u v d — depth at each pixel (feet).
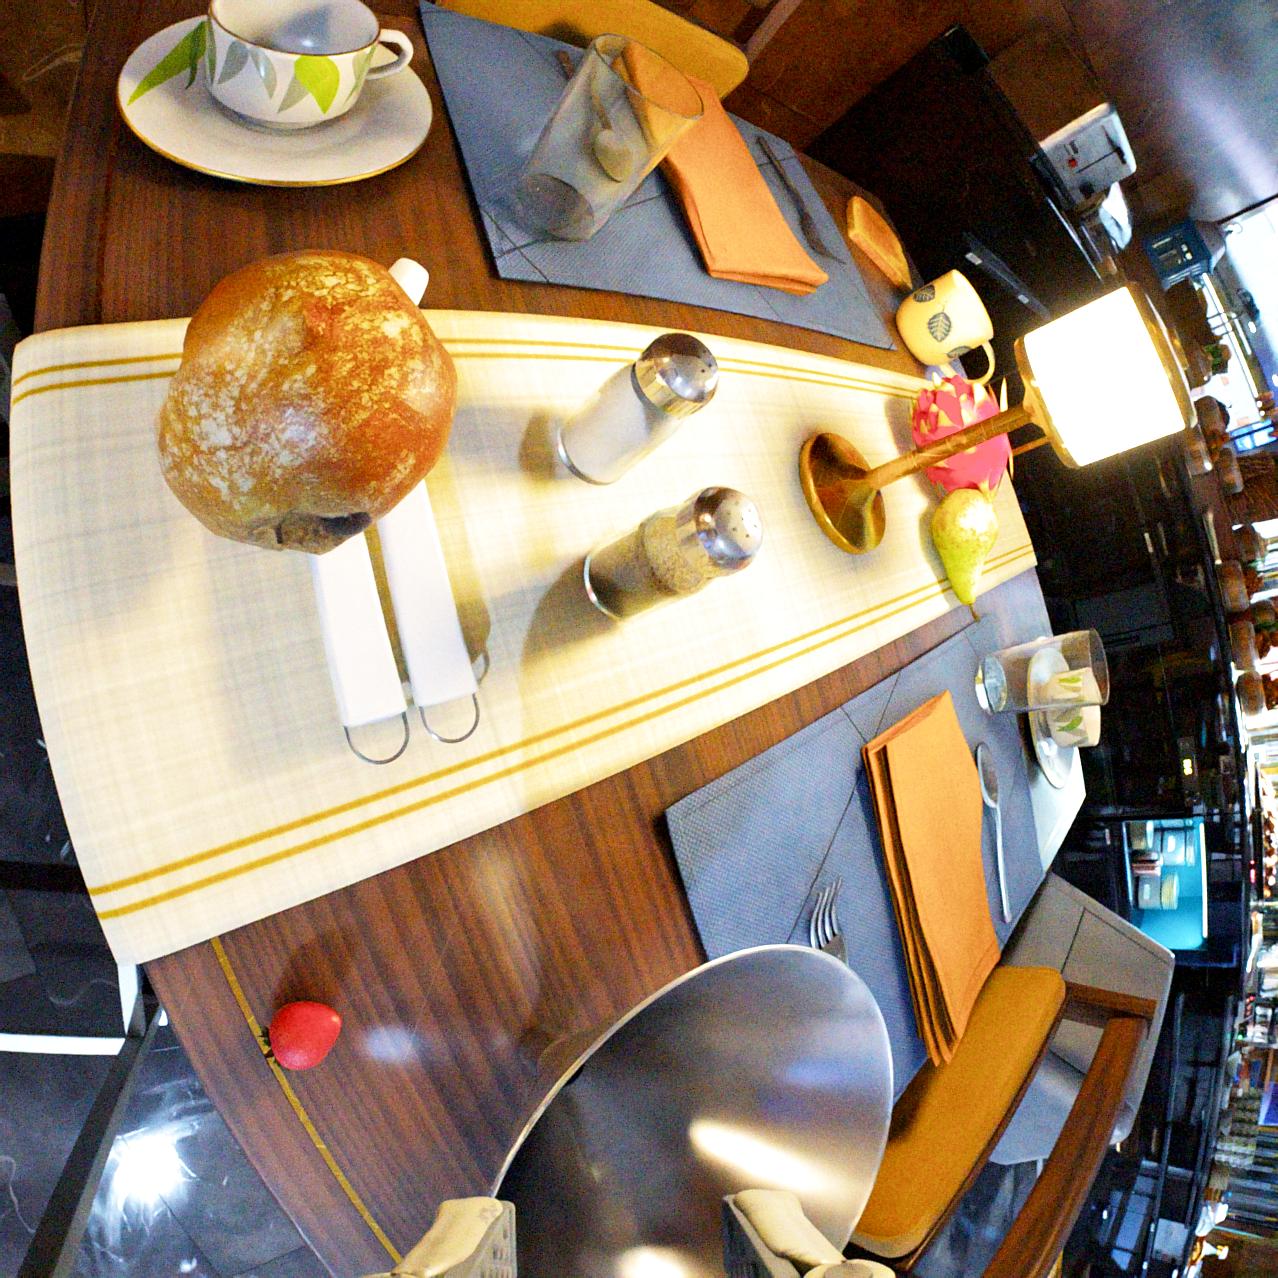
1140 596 5.670
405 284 0.677
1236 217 4.671
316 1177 0.509
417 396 0.479
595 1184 0.526
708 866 0.919
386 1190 0.549
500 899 0.733
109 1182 1.575
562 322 0.970
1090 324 0.735
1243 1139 4.988
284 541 0.539
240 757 0.587
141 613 0.543
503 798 0.760
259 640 0.623
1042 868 1.725
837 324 1.553
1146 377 0.682
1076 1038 1.837
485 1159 0.630
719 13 2.269
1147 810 5.919
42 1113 1.508
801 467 1.262
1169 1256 5.222
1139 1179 5.930
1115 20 2.134
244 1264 1.779
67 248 0.509
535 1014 0.722
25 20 0.961
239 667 0.604
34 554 0.470
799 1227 0.208
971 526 1.390
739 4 2.217
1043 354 0.809
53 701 0.468
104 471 0.530
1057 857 7.107
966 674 1.568
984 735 1.583
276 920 0.574
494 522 0.830
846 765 1.169
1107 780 6.437
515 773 0.777
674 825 0.886
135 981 1.567
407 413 0.475
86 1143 0.880
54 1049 1.308
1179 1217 5.215
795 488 1.253
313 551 0.555
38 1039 1.283
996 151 2.581
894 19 2.359
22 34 1.003
